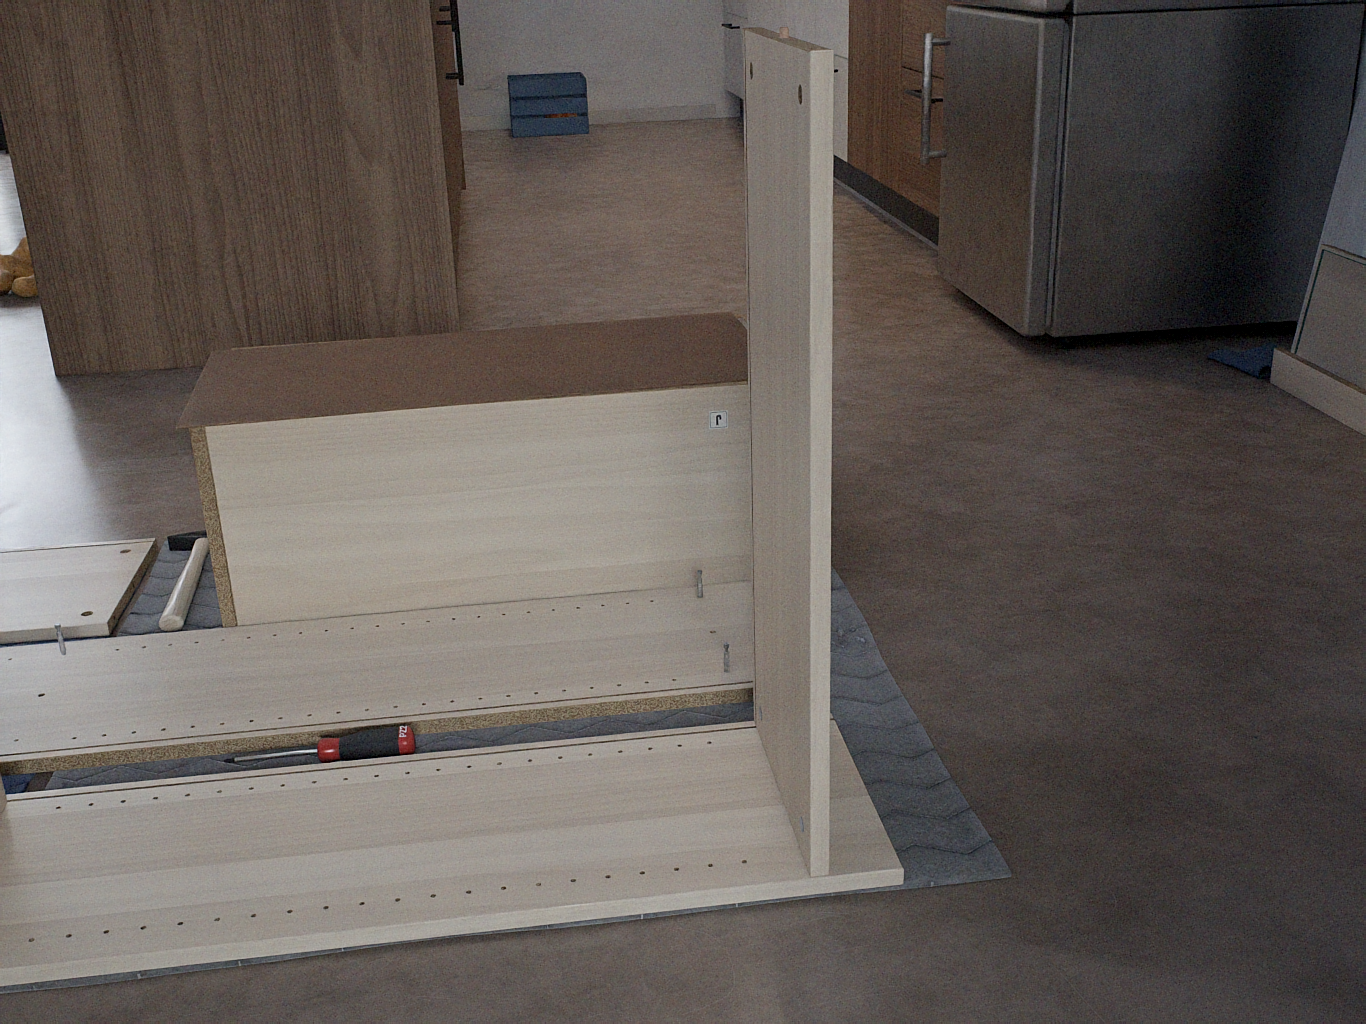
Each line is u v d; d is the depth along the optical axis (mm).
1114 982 1212
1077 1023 1168
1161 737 1569
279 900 1314
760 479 1411
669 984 1228
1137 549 2033
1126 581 1937
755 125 1285
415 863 1360
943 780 1494
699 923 1302
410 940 1289
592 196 4897
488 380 1868
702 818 1413
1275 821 1417
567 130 6399
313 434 1775
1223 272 2931
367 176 2980
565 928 1301
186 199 2949
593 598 1888
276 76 2885
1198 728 1583
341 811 1446
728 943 1275
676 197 4824
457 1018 1198
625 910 1303
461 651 1760
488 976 1245
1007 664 1733
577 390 1814
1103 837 1402
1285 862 1356
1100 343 3014
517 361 1946
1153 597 1889
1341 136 2858
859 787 1455
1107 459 2373
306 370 1940
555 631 1802
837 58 4564
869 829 1387
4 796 1473
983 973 1227
